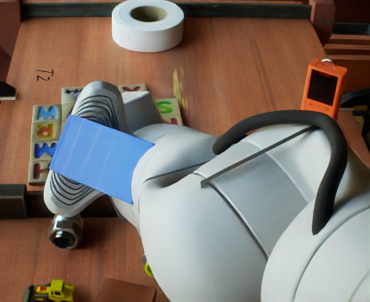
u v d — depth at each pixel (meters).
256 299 0.281
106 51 1.473
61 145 0.439
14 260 0.999
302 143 0.286
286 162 0.287
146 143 0.410
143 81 1.387
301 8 1.614
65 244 1.015
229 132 0.319
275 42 1.536
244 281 0.275
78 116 0.438
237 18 1.617
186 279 0.276
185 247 0.275
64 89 1.339
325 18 1.609
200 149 0.370
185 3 1.590
